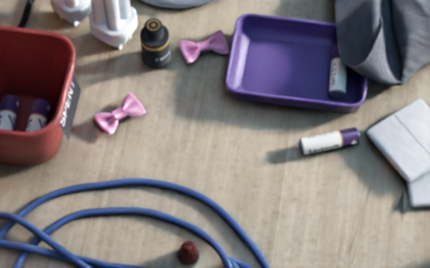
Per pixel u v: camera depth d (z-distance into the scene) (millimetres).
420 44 1000
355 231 936
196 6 1052
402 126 969
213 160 971
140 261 925
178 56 1024
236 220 943
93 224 942
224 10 1049
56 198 955
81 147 979
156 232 938
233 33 1011
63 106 909
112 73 1016
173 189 953
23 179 964
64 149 978
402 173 948
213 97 1002
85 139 983
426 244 930
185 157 973
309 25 1017
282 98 976
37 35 937
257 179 961
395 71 1003
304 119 990
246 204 950
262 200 952
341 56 992
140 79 1013
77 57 1025
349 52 996
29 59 961
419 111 977
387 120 972
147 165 969
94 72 1017
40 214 948
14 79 984
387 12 1036
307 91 1000
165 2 1040
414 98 999
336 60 999
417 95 1001
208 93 1005
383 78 979
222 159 971
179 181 961
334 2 1052
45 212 948
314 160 970
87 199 954
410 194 946
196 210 948
